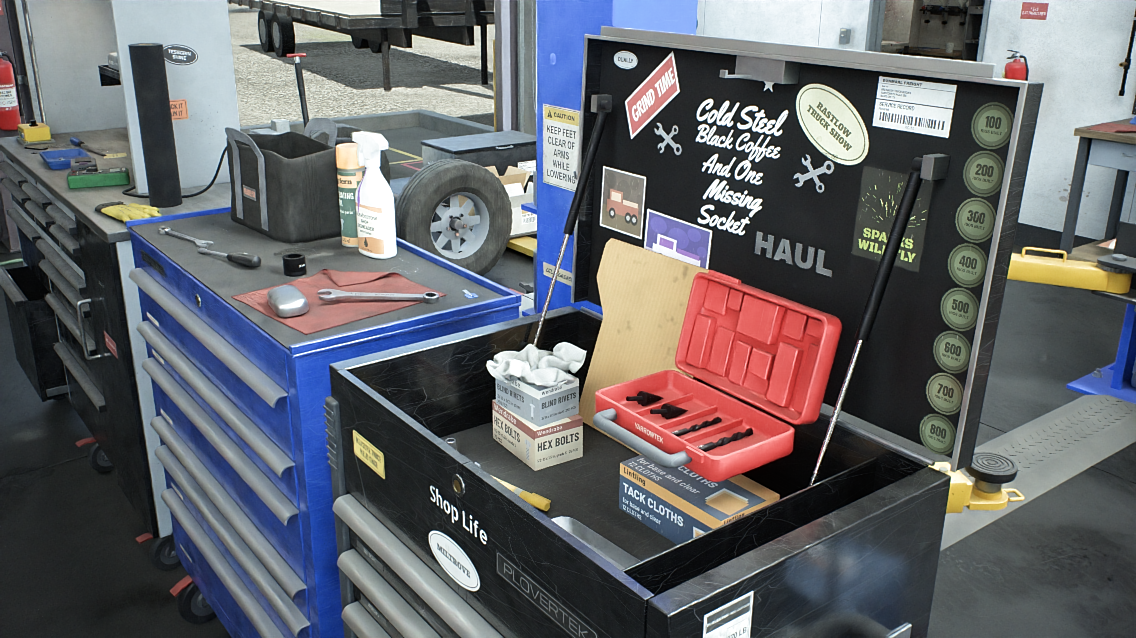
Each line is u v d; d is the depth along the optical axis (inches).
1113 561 124.50
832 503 50.54
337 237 95.14
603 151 68.61
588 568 42.08
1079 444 151.33
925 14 442.24
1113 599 117.17
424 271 85.29
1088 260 220.31
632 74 65.10
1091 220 242.86
